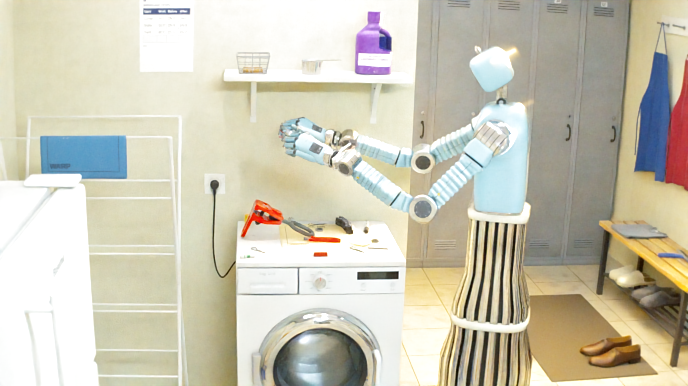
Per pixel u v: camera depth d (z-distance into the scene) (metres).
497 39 5.179
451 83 5.218
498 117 2.841
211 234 3.460
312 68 3.171
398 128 3.438
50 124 3.263
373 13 3.178
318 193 3.469
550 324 4.643
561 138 5.395
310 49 3.314
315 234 3.301
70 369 1.133
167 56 3.252
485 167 2.780
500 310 2.996
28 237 1.240
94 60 3.221
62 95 3.239
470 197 5.424
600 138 5.427
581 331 4.552
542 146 5.394
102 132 3.298
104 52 3.218
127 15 3.192
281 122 3.375
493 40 5.178
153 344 3.554
